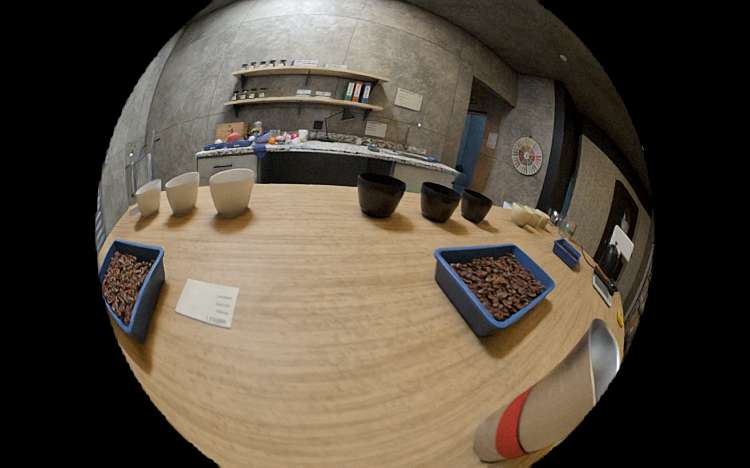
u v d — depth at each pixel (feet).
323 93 4.585
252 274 0.592
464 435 0.217
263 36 2.896
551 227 2.501
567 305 0.683
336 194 1.397
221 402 0.180
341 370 0.394
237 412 0.182
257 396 0.252
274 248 0.746
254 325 0.429
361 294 0.646
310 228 0.939
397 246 0.955
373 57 4.708
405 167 4.998
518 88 6.316
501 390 0.331
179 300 0.350
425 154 7.197
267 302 0.516
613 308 0.533
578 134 5.274
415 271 0.811
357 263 0.786
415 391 0.362
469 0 1.755
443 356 0.467
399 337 0.518
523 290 0.688
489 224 1.562
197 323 0.334
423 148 7.046
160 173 3.522
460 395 0.343
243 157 3.544
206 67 2.505
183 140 3.621
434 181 5.474
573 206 6.632
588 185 5.452
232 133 3.652
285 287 0.591
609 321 0.408
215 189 0.716
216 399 0.178
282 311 0.506
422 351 0.481
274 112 4.801
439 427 0.257
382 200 1.088
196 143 4.009
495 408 0.277
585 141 4.663
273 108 4.715
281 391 0.293
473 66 5.499
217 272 0.534
